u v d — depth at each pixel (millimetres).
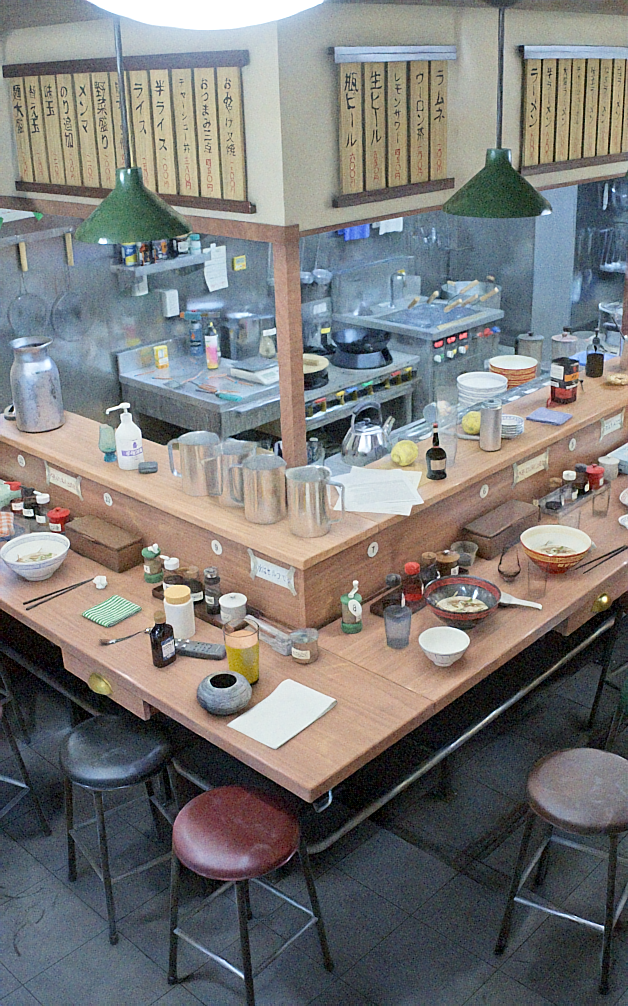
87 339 4797
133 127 2821
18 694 3895
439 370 5634
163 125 2705
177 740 3618
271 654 2603
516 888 2614
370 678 2493
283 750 2245
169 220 2153
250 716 2359
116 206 2133
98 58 2792
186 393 4644
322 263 5816
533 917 2821
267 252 5485
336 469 3768
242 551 2755
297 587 2641
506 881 2954
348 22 2507
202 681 2393
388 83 2646
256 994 2606
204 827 2413
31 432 3491
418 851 3082
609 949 2518
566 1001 2551
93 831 3191
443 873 2993
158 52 2652
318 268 5803
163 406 4790
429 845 3104
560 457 3434
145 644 2660
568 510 3314
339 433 5900
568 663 3999
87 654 2627
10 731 2983
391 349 5728
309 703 2384
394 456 3074
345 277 5834
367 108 2615
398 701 2403
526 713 3709
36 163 3177
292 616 2695
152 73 2668
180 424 4742
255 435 5465
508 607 2785
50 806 3301
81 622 2770
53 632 2728
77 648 2656
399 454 3068
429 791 3335
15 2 1829
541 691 3832
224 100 2517
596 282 6840
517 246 6370
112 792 3364
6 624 3891
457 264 6732
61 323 4668
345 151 2600
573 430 3420
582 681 3883
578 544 2997
